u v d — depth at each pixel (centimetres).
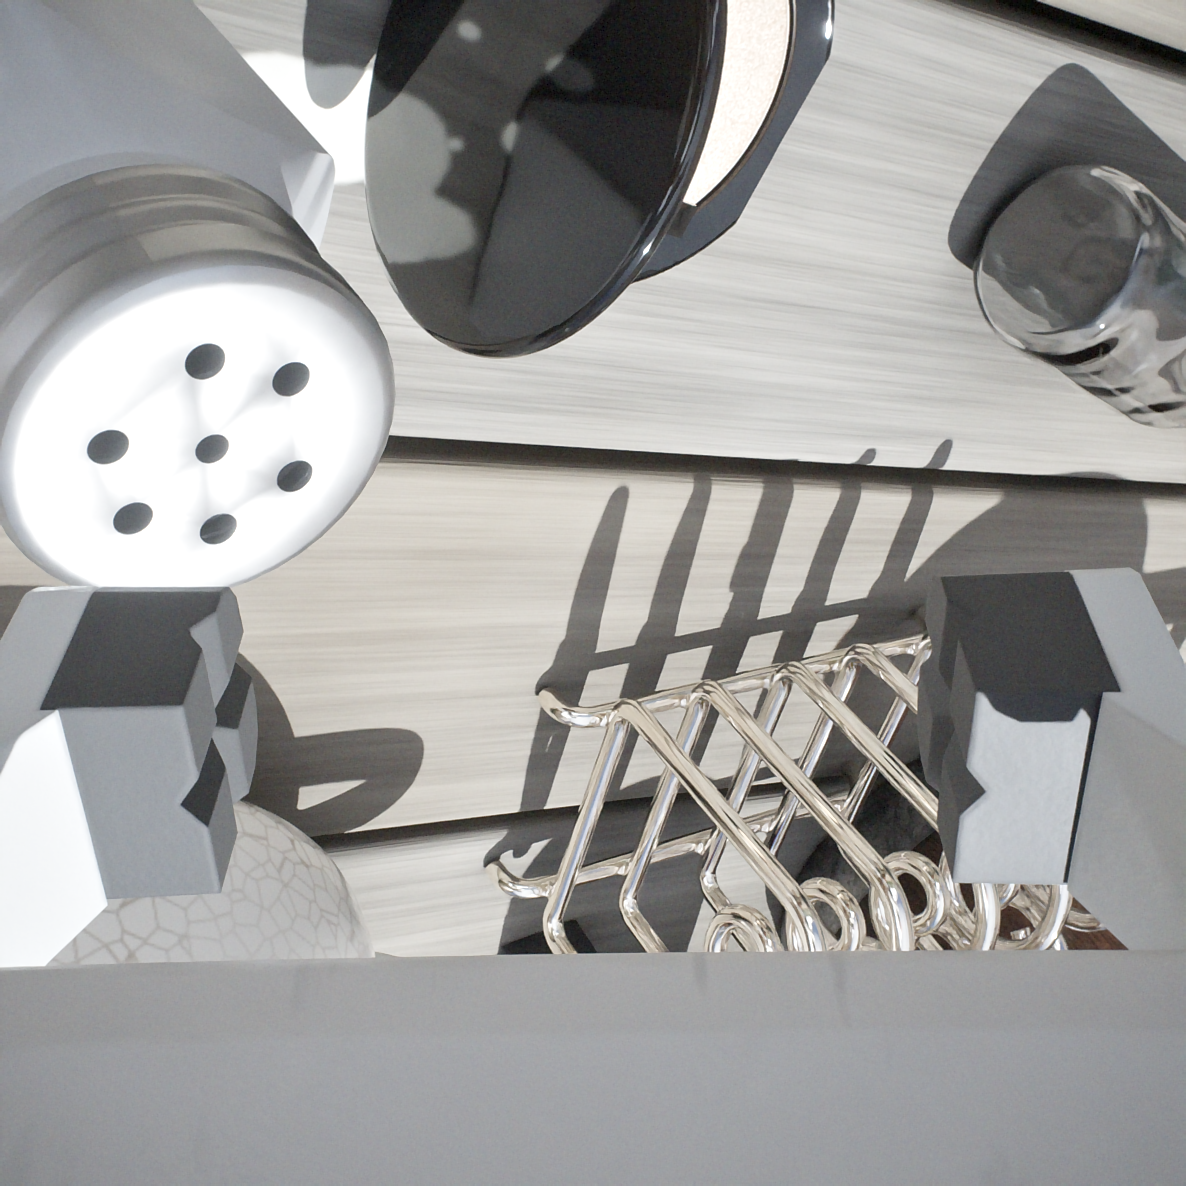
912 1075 7.4
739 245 31.7
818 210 32.2
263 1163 7.1
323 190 18.8
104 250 14.6
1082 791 11.6
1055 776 11.5
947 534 42.1
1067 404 41.2
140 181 15.4
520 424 31.7
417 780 37.1
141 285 14.3
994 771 11.5
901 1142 7.1
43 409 14.5
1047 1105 7.2
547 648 36.5
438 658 34.8
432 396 30.0
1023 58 32.5
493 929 42.9
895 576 42.1
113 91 16.2
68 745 11.4
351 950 30.5
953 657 12.2
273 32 24.1
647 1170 7.0
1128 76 34.5
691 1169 7.0
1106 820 11.4
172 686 11.4
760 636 40.7
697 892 47.4
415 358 29.3
